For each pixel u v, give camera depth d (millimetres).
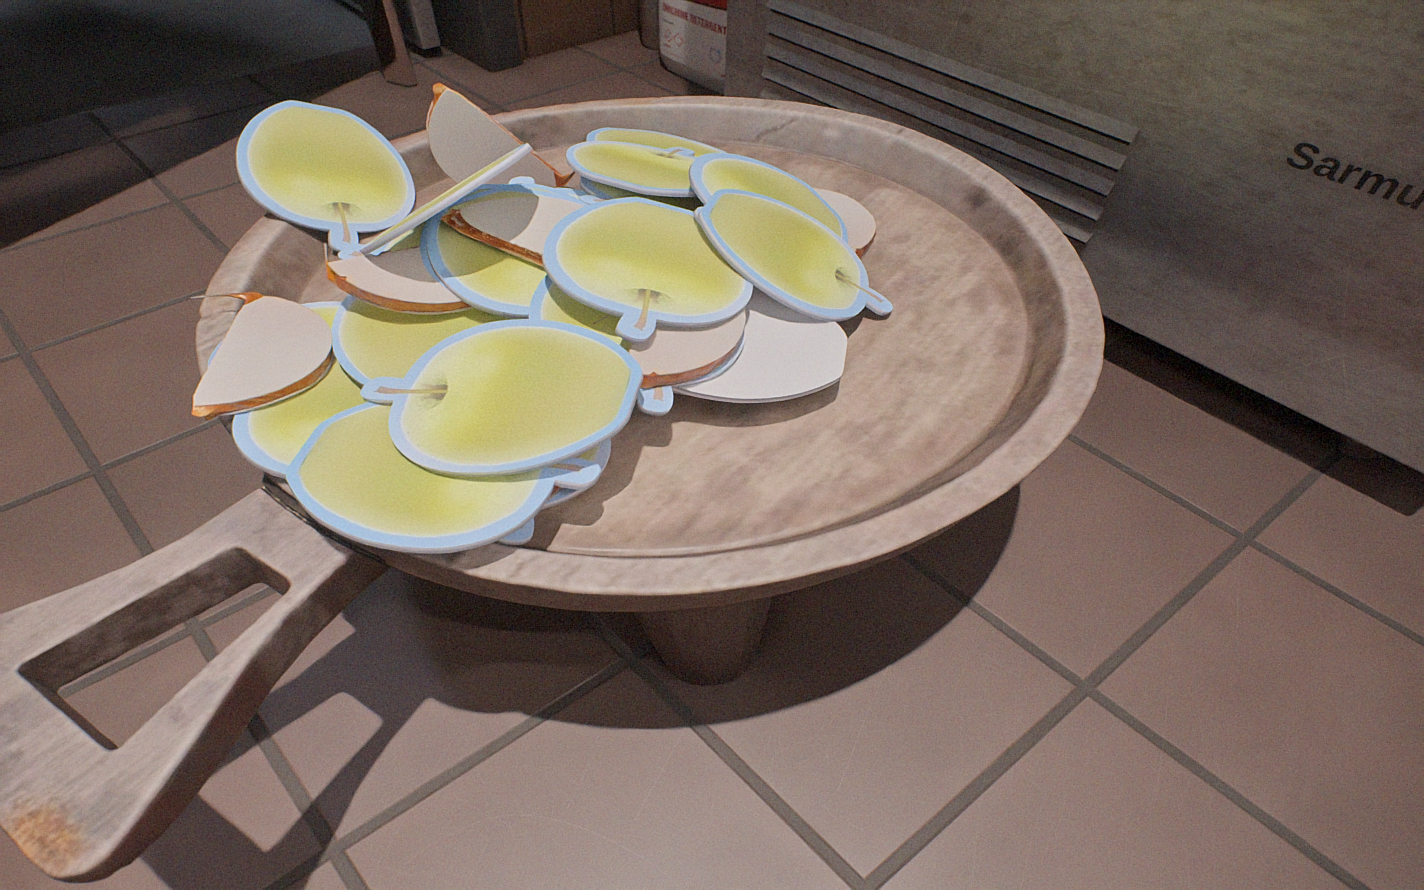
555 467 322
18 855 380
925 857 384
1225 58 456
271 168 459
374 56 994
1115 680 447
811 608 476
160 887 371
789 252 419
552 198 407
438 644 456
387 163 501
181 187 782
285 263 447
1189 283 541
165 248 713
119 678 440
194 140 846
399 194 497
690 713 431
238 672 281
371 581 332
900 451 372
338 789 402
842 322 434
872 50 620
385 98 917
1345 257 467
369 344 377
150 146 836
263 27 1052
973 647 460
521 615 470
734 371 374
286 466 326
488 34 931
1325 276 479
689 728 426
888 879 377
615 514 345
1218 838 391
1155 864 383
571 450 311
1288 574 495
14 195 769
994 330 432
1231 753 420
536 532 338
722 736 423
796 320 404
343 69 968
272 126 469
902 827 393
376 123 875
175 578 306
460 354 352
